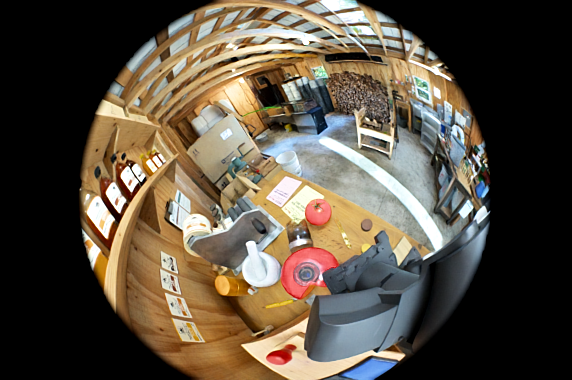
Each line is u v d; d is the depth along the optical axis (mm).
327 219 363
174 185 685
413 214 810
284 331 93
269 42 1075
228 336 119
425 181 841
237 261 397
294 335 79
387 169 1333
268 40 941
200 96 1734
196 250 267
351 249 317
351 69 1615
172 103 800
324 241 372
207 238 284
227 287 264
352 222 368
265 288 333
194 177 1751
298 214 473
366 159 1608
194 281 271
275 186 622
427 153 948
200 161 1322
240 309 288
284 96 4014
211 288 318
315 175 1825
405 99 1029
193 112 2302
